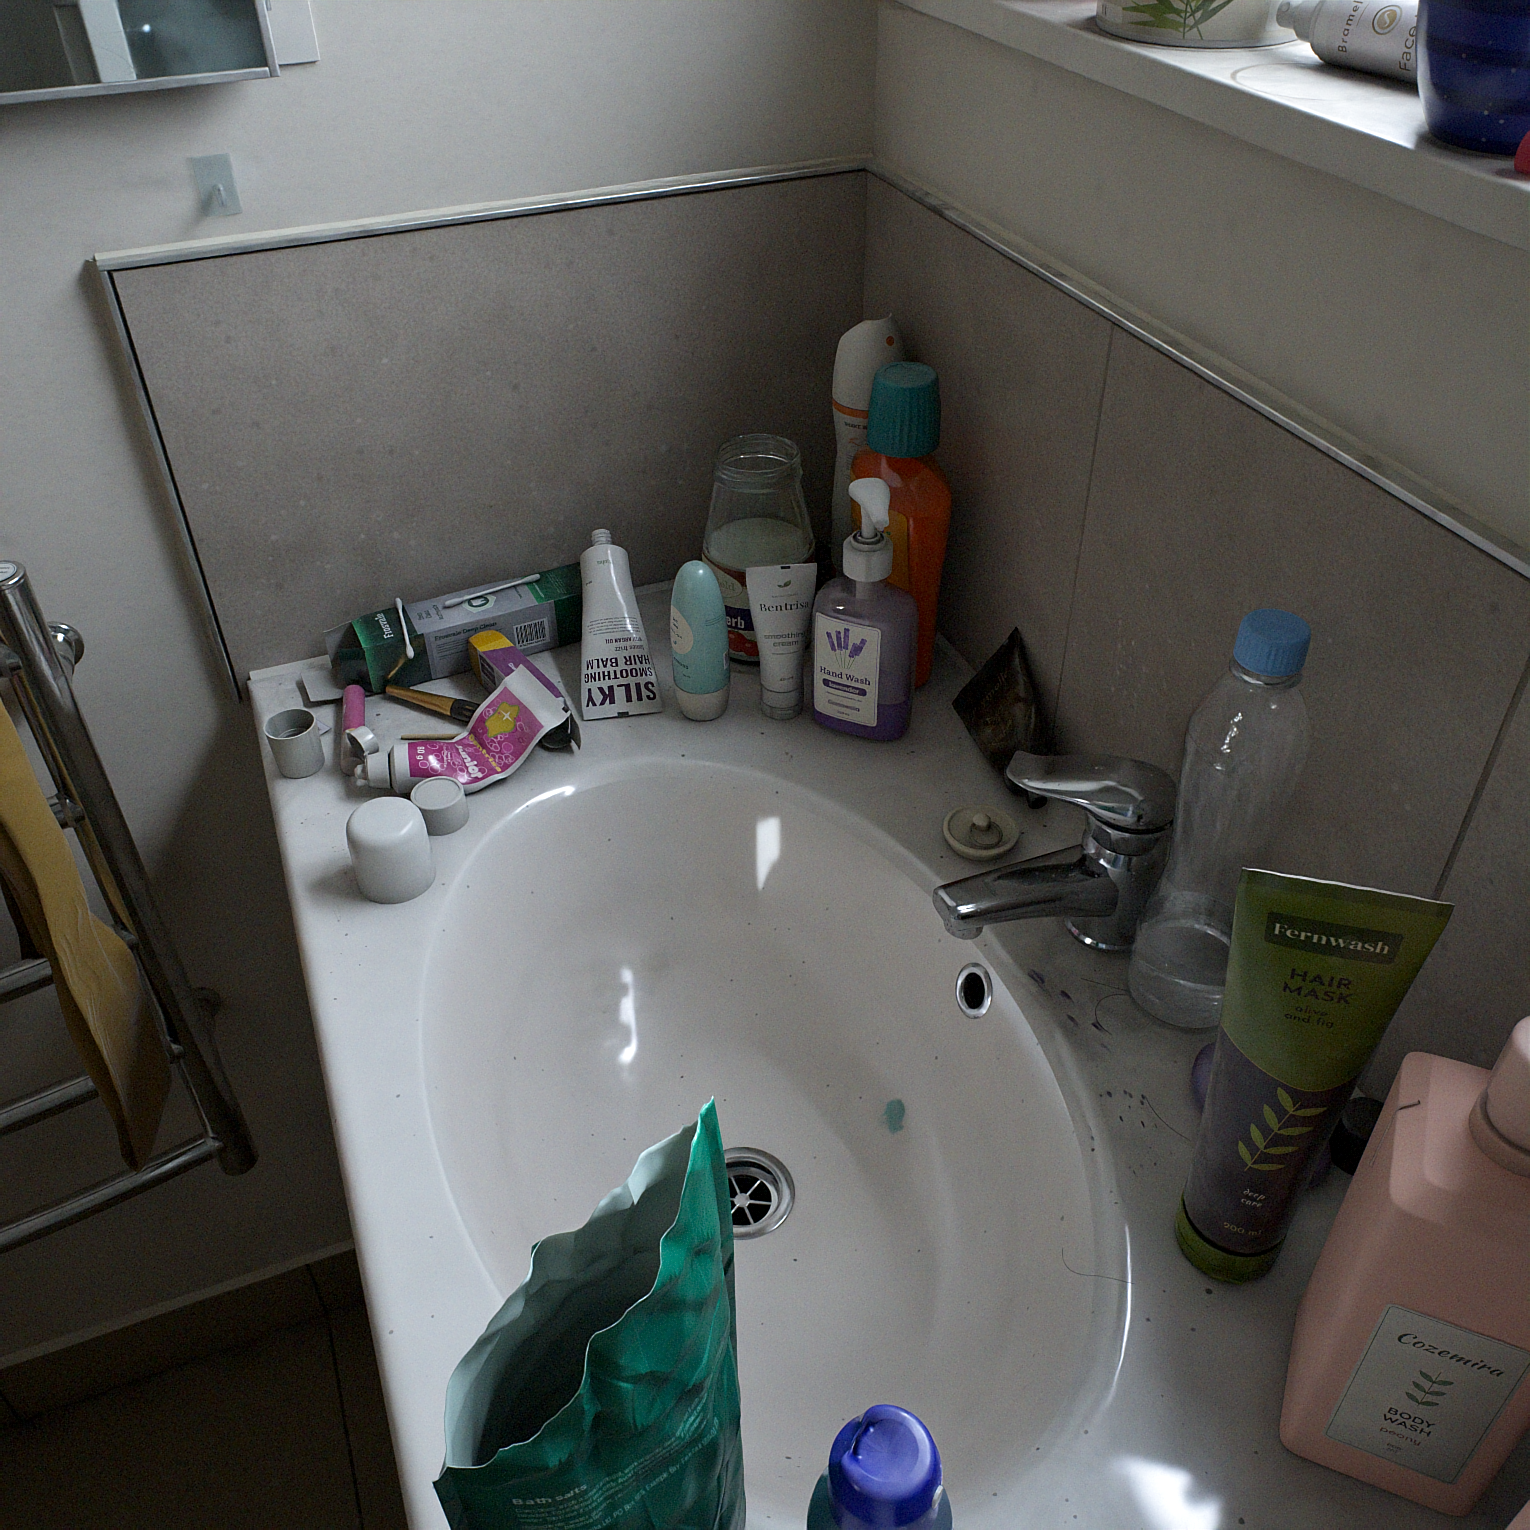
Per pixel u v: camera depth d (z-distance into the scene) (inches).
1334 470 23.95
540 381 37.63
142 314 32.90
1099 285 29.64
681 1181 16.47
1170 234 27.07
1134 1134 26.94
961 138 33.42
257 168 32.37
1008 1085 29.70
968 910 28.56
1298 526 25.14
